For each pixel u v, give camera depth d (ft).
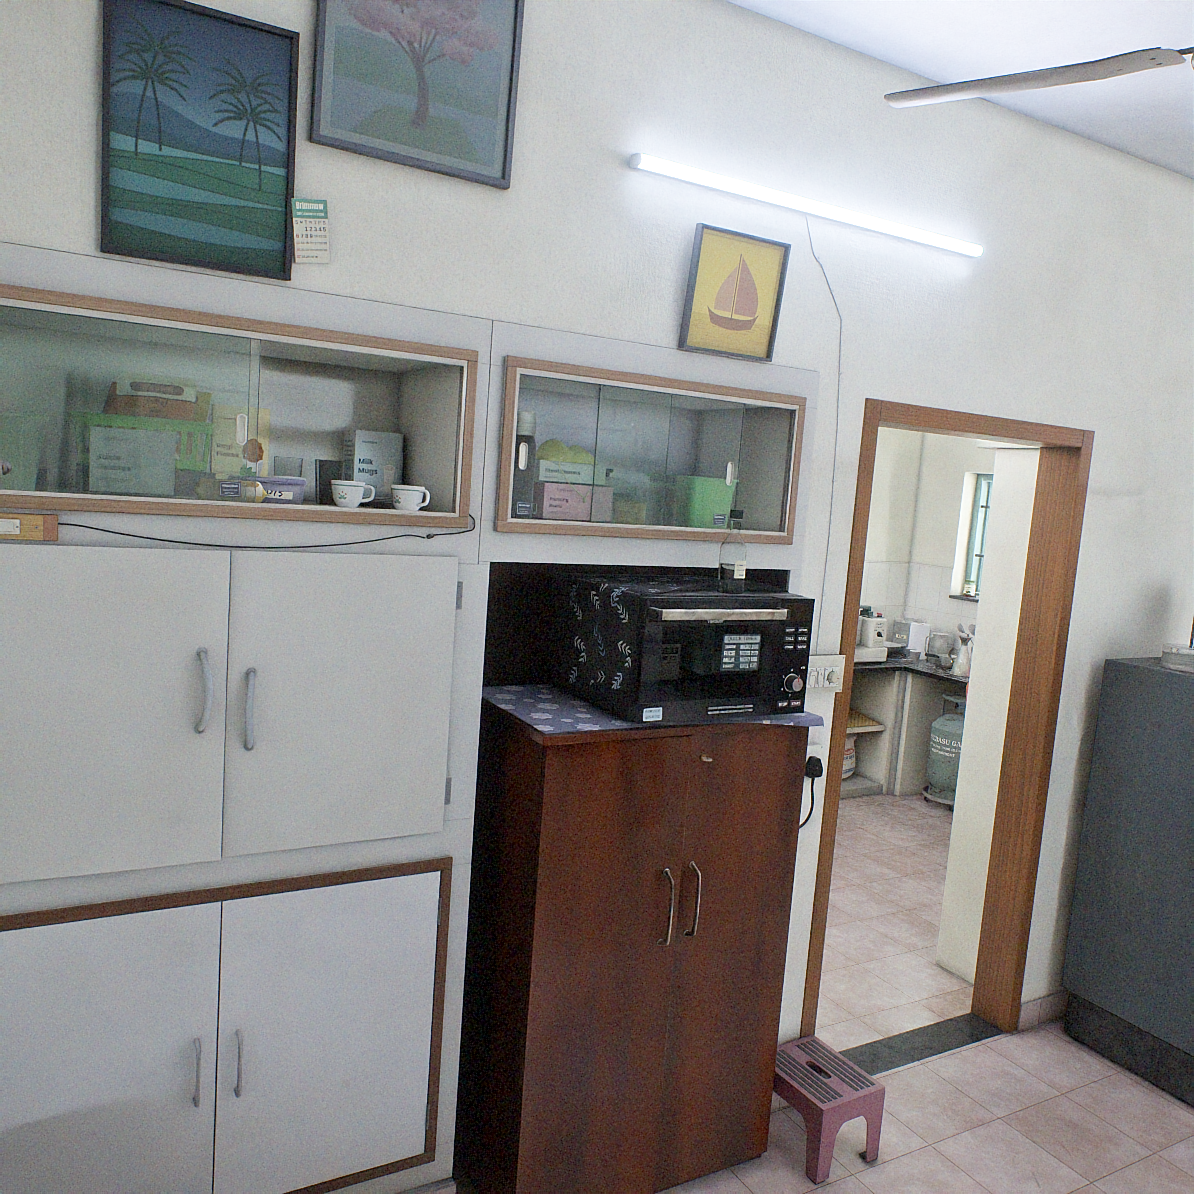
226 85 6.107
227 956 6.825
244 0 6.144
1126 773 10.905
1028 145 9.713
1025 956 11.476
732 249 8.001
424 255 6.916
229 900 6.781
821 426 8.901
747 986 8.573
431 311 6.972
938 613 22.103
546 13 7.114
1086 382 10.638
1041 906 11.525
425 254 6.919
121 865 6.371
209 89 6.064
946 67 8.720
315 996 7.181
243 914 6.840
